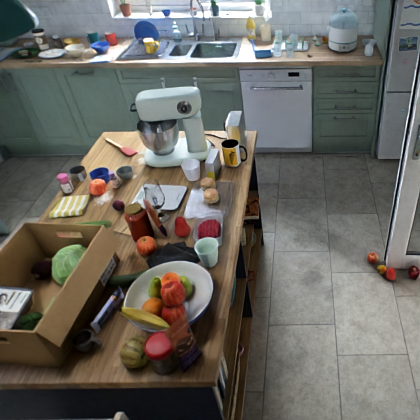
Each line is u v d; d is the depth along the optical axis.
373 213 3.175
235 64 3.191
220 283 1.492
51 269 1.495
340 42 3.260
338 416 2.006
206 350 1.285
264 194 3.364
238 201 1.855
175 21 3.558
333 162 3.720
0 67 3.191
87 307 1.373
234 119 2.141
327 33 3.633
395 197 2.412
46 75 3.276
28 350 1.190
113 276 1.452
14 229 3.056
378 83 3.341
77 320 1.319
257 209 2.368
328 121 3.570
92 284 1.336
